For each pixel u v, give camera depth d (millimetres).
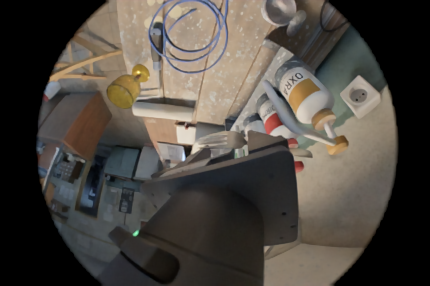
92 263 808
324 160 202
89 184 4598
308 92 131
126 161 2261
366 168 102
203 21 185
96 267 777
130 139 2203
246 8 152
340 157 162
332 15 88
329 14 93
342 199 138
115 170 2059
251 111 313
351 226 99
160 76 318
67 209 1189
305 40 193
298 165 169
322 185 195
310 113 141
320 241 149
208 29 205
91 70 613
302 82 142
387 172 61
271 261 150
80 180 1756
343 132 158
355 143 130
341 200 140
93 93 1005
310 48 188
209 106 455
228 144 137
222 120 534
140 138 2185
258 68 304
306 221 208
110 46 612
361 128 117
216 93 398
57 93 719
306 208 221
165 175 70
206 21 185
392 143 56
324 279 51
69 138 662
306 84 136
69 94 838
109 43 581
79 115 773
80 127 821
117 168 2100
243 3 142
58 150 512
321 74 201
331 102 119
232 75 332
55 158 471
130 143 2363
